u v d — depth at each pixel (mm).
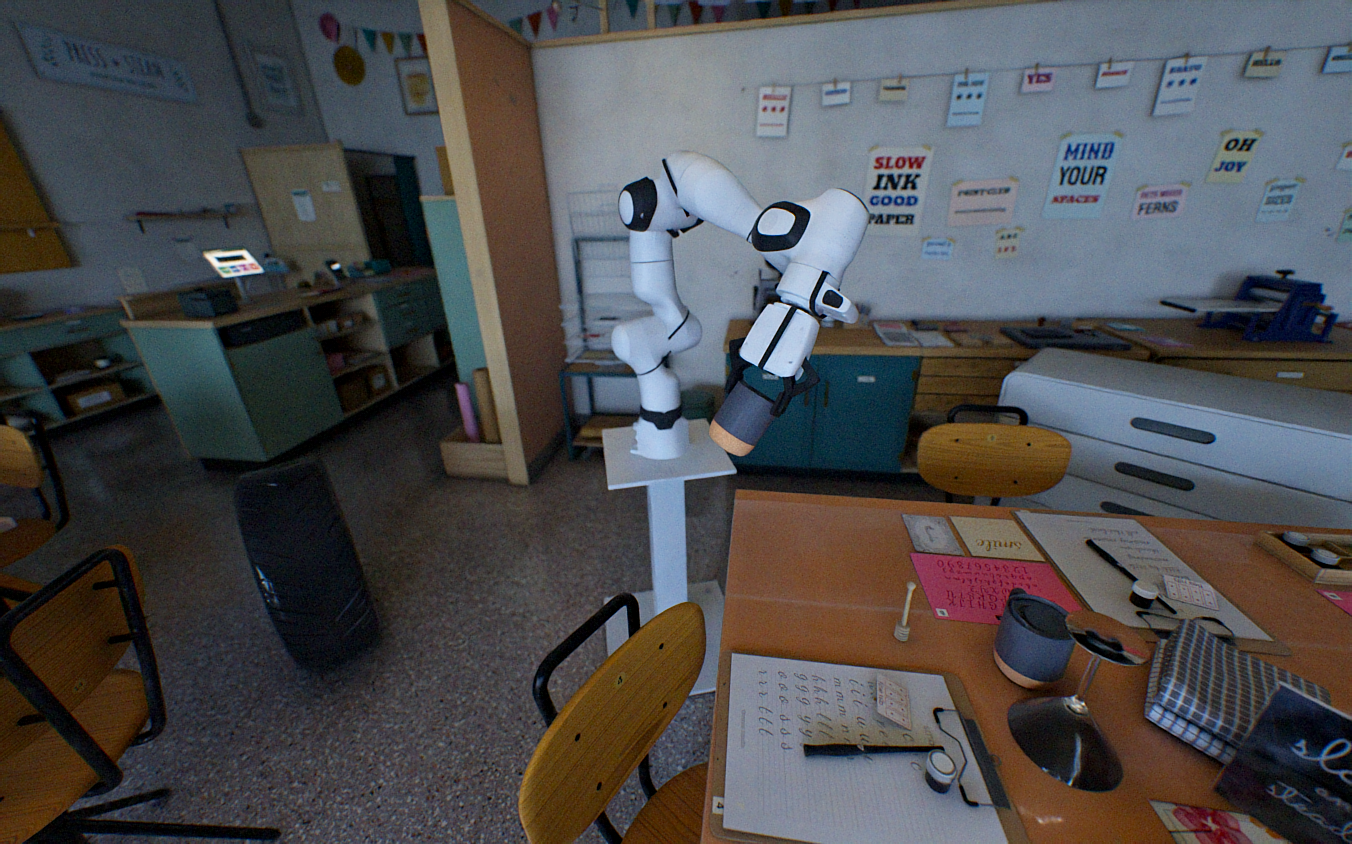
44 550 2266
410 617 1823
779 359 752
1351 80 2043
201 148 4548
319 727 1444
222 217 4746
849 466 2514
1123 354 2085
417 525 2353
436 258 2645
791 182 2544
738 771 596
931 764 564
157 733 950
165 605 1919
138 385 4000
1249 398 1302
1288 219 2256
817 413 2432
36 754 898
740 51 2363
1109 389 1394
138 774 1338
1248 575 874
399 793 1274
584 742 673
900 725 641
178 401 2755
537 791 599
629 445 1432
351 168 5929
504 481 2705
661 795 863
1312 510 1170
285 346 2911
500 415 2513
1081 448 1482
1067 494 1543
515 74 2374
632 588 1924
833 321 2612
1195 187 2268
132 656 1700
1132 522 1013
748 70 2387
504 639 1717
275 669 1633
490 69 2159
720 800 570
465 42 1975
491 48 2161
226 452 2847
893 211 2514
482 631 1752
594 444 2843
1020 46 2180
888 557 947
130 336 3813
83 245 3781
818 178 2516
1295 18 2000
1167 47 2100
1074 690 685
